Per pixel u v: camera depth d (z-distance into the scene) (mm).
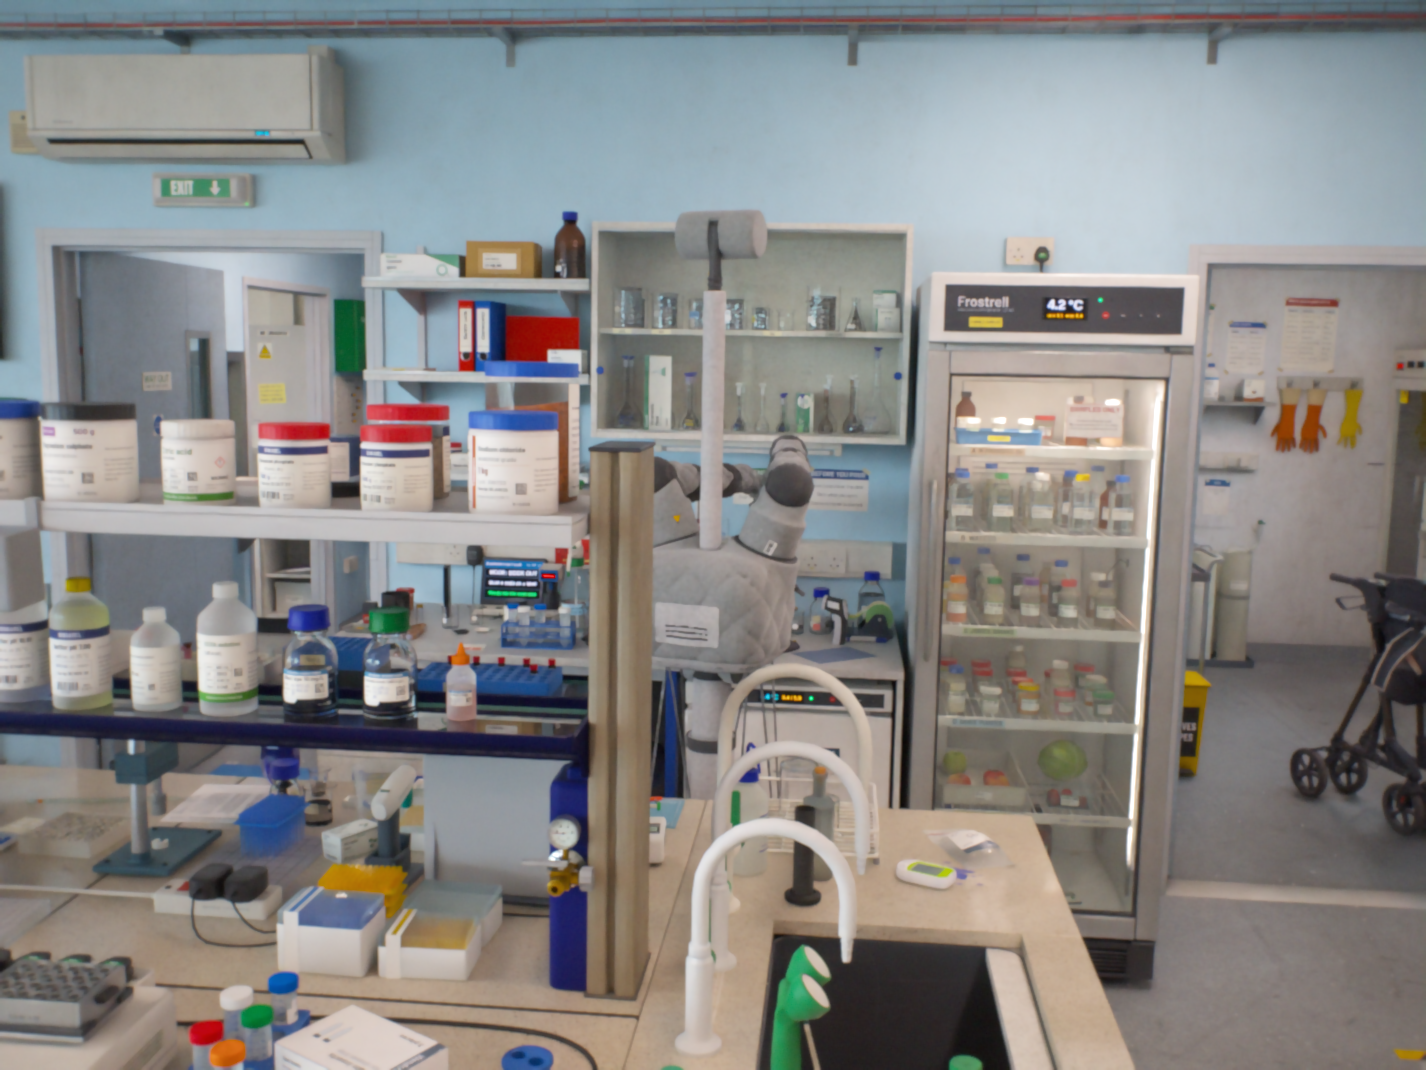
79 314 4669
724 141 4243
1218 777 5676
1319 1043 3456
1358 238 4090
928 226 4214
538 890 2064
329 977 1810
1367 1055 3400
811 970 1446
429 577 4531
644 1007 1742
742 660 3121
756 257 3144
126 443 1697
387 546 4532
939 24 3988
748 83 4212
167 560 5272
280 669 1943
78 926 1955
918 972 2008
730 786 1827
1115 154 4129
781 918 2026
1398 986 3783
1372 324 7638
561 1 4236
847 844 2281
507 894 2073
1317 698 7062
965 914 2052
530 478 1627
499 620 4249
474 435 1633
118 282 4838
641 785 1764
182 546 5399
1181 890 4439
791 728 3747
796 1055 1437
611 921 1762
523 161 4315
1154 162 4121
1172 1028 3521
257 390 8209
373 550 4528
